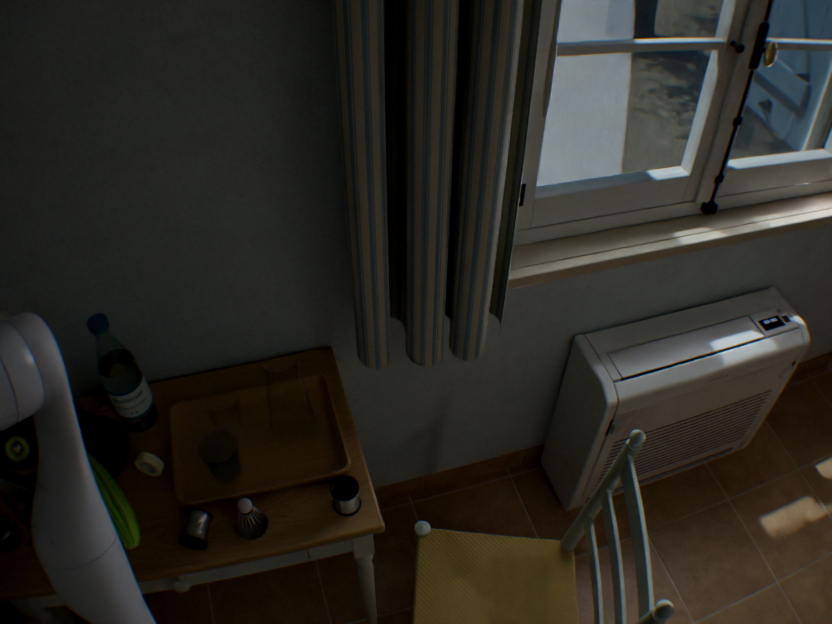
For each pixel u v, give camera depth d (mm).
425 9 842
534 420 1984
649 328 1754
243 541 1133
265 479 1222
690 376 1665
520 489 2071
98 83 937
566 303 1647
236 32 959
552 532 1960
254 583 1819
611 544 1207
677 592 1803
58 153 990
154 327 1306
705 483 2074
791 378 2399
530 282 1504
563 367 1836
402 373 1641
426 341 1295
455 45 897
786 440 2189
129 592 615
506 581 1411
